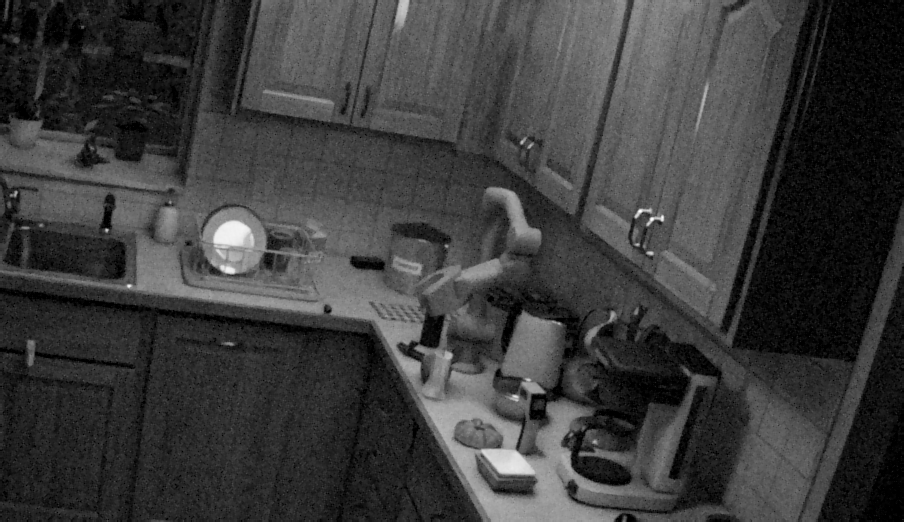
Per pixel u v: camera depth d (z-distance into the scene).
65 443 3.160
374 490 3.072
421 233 3.545
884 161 2.046
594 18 2.813
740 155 2.094
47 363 3.073
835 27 1.933
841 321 2.132
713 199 2.170
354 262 3.748
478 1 3.367
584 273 3.431
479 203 3.909
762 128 2.027
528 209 3.925
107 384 3.138
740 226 2.063
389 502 2.925
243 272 3.306
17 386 3.071
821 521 2.215
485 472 2.410
